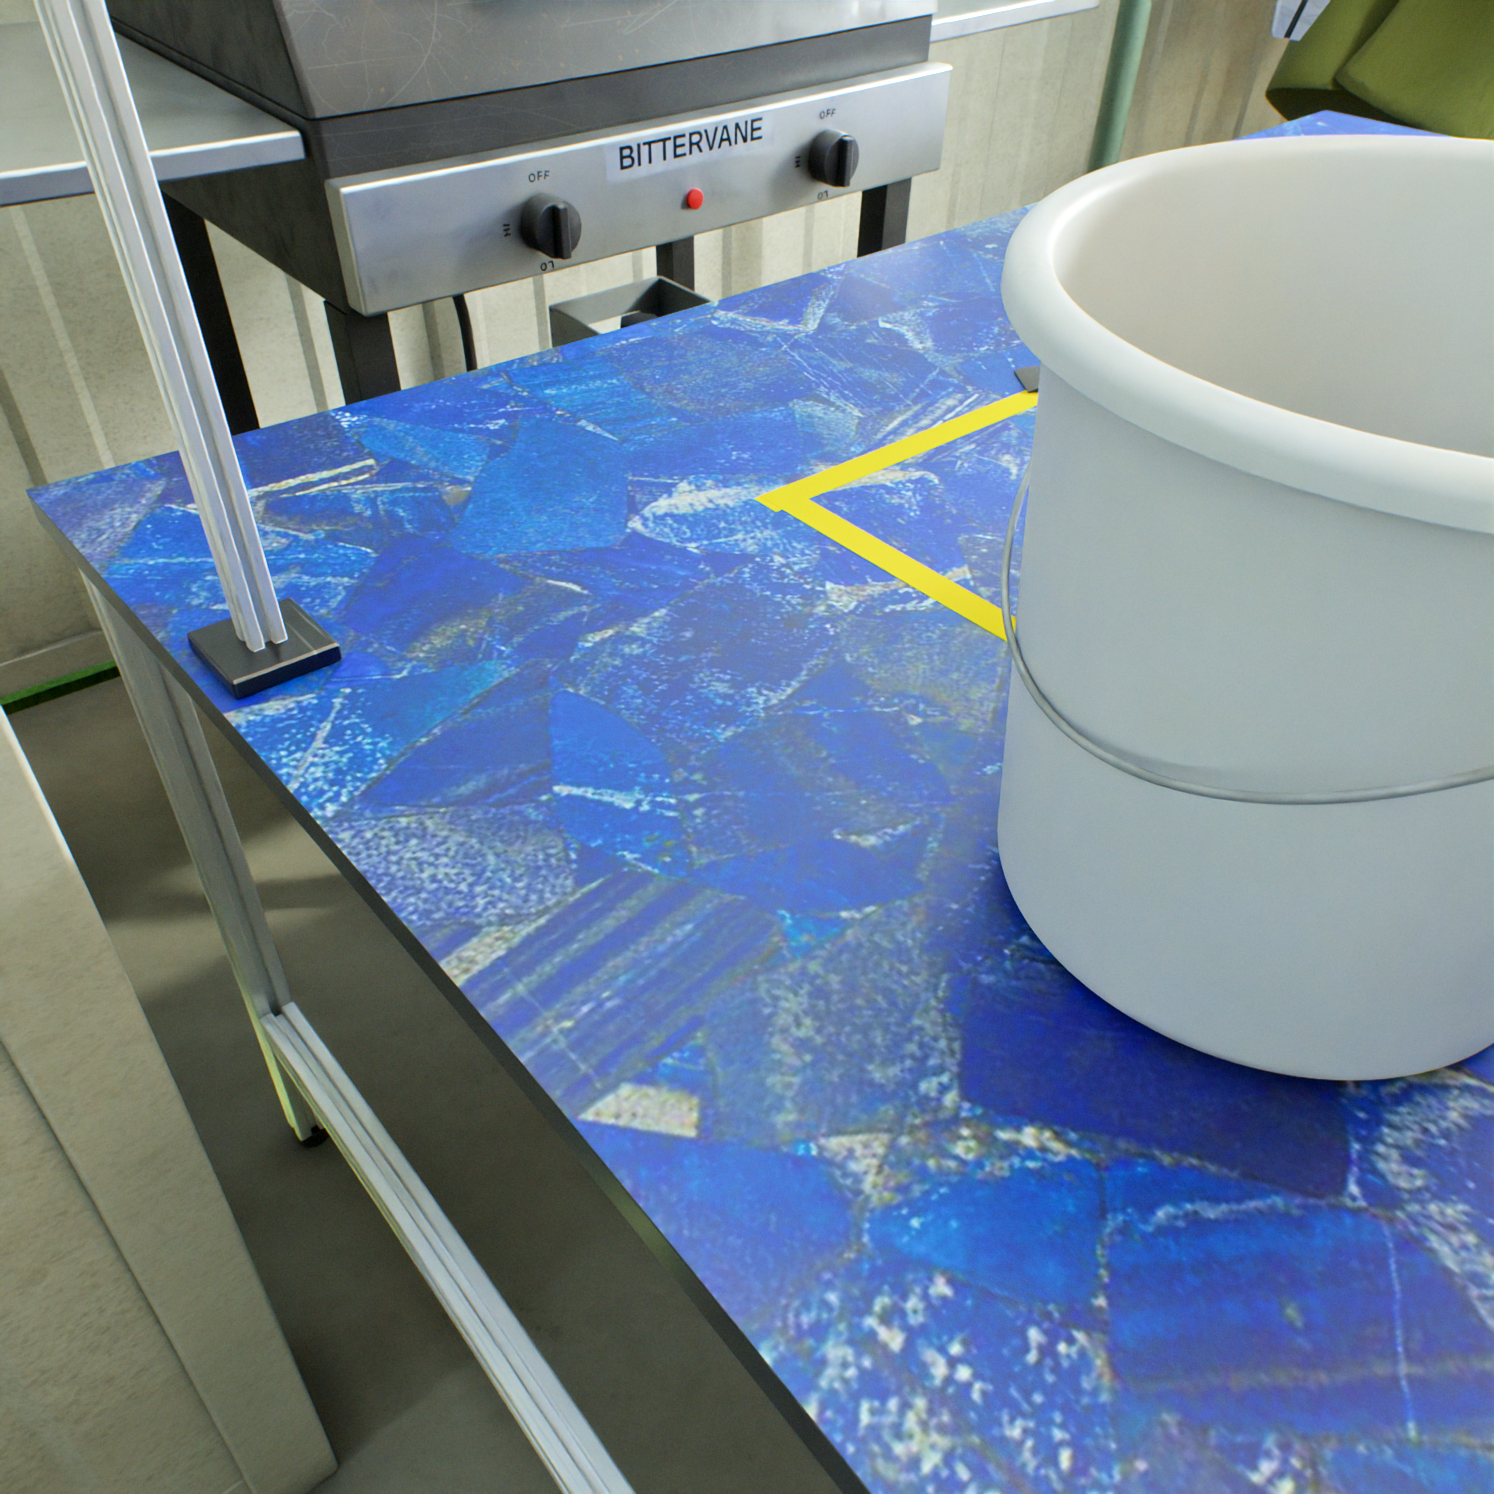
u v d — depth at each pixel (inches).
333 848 23.69
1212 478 14.03
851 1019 20.50
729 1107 19.20
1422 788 13.59
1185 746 16.30
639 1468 42.37
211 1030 55.36
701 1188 18.18
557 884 22.68
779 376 39.57
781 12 48.37
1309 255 20.78
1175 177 19.45
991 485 34.41
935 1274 17.30
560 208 43.14
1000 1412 16.01
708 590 30.20
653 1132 18.85
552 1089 19.40
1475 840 15.44
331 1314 46.07
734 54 47.71
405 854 23.20
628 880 22.79
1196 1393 16.26
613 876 22.86
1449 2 84.28
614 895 22.50
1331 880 16.40
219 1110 52.36
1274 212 20.35
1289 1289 17.32
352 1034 55.24
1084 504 16.11
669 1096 19.33
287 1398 38.18
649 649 28.30
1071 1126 19.10
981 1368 16.40
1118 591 16.01
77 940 25.16
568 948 21.54
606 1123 18.96
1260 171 19.97
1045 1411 16.03
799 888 22.71
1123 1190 18.33
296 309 70.43
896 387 39.09
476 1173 50.25
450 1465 42.40
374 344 44.58
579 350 40.73
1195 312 20.94
